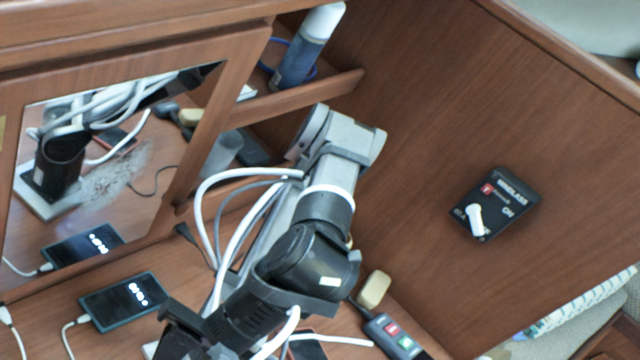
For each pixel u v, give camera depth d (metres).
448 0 0.840
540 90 0.792
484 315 0.970
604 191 0.777
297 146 0.714
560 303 0.870
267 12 0.647
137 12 0.537
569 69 0.758
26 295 0.918
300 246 0.528
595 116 0.755
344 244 0.560
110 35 0.536
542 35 0.765
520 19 0.777
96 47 0.538
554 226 0.839
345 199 0.582
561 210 0.825
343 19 0.975
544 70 0.780
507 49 0.805
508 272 0.913
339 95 0.991
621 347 1.685
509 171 0.856
